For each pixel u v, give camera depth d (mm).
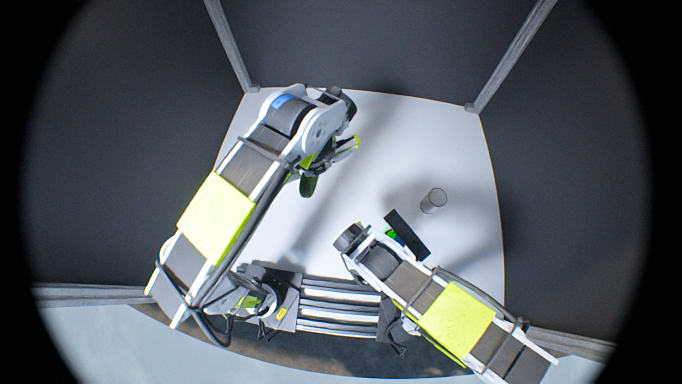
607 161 278
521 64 550
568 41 338
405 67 780
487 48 600
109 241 351
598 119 294
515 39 518
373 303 613
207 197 203
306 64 828
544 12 382
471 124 866
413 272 281
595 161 309
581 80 325
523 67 542
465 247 666
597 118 296
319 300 611
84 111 262
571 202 379
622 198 242
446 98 890
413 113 885
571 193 381
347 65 815
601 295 254
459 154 805
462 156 801
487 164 786
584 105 328
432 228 696
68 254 247
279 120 223
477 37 573
